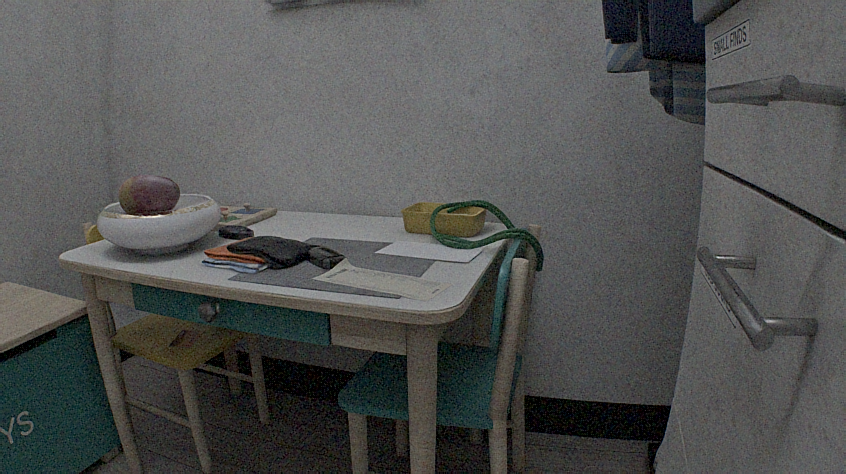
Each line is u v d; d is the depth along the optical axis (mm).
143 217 845
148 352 1026
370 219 1220
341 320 766
